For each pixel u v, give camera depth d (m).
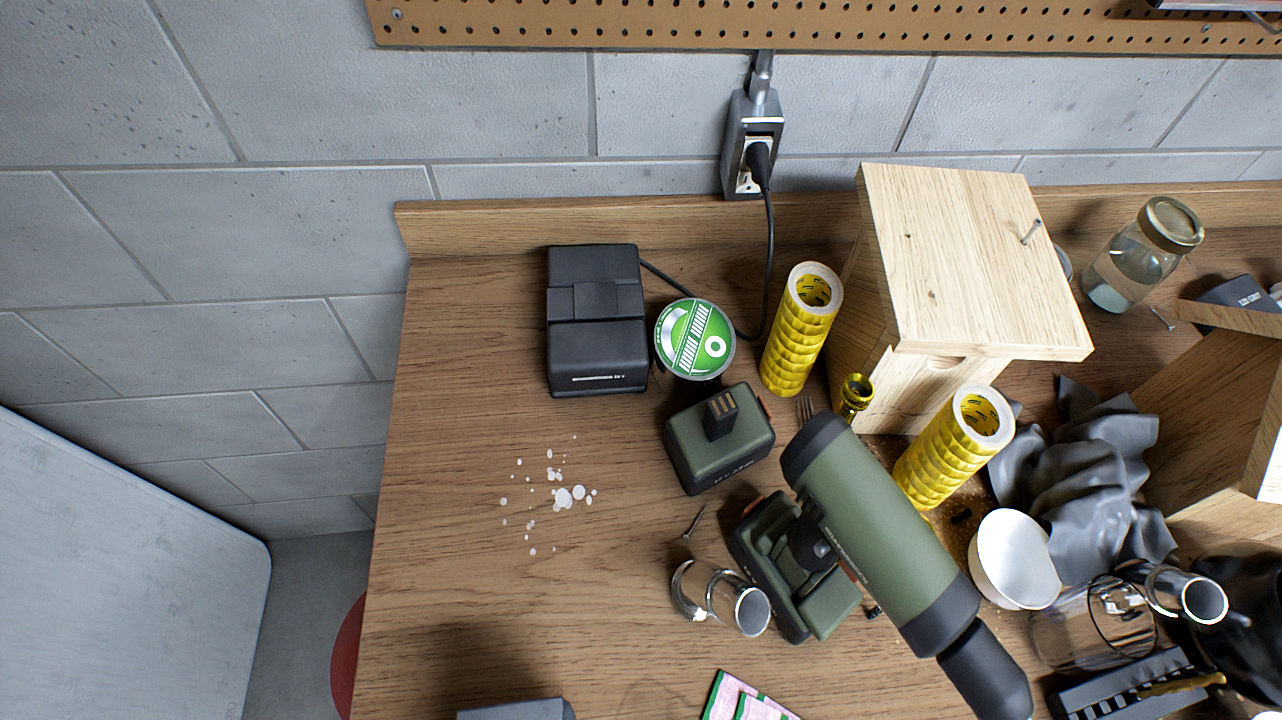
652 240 0.788
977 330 0.502
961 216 0.565
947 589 0.386
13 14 0.508
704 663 0.567
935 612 0.383
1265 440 0.536
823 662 0.577
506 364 0.699
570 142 0.680
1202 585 0.519
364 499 1.342
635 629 0.576
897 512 0.404
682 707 0.548
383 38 0.537
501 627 0.566
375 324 0.881
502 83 0.614
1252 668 0.542
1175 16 0.623
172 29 0.534
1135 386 0.769
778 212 0.778
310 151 0.646
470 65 0.595
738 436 0.626
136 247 0.716
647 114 0.664
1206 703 0.592
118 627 1.019
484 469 0.637
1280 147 0.840
